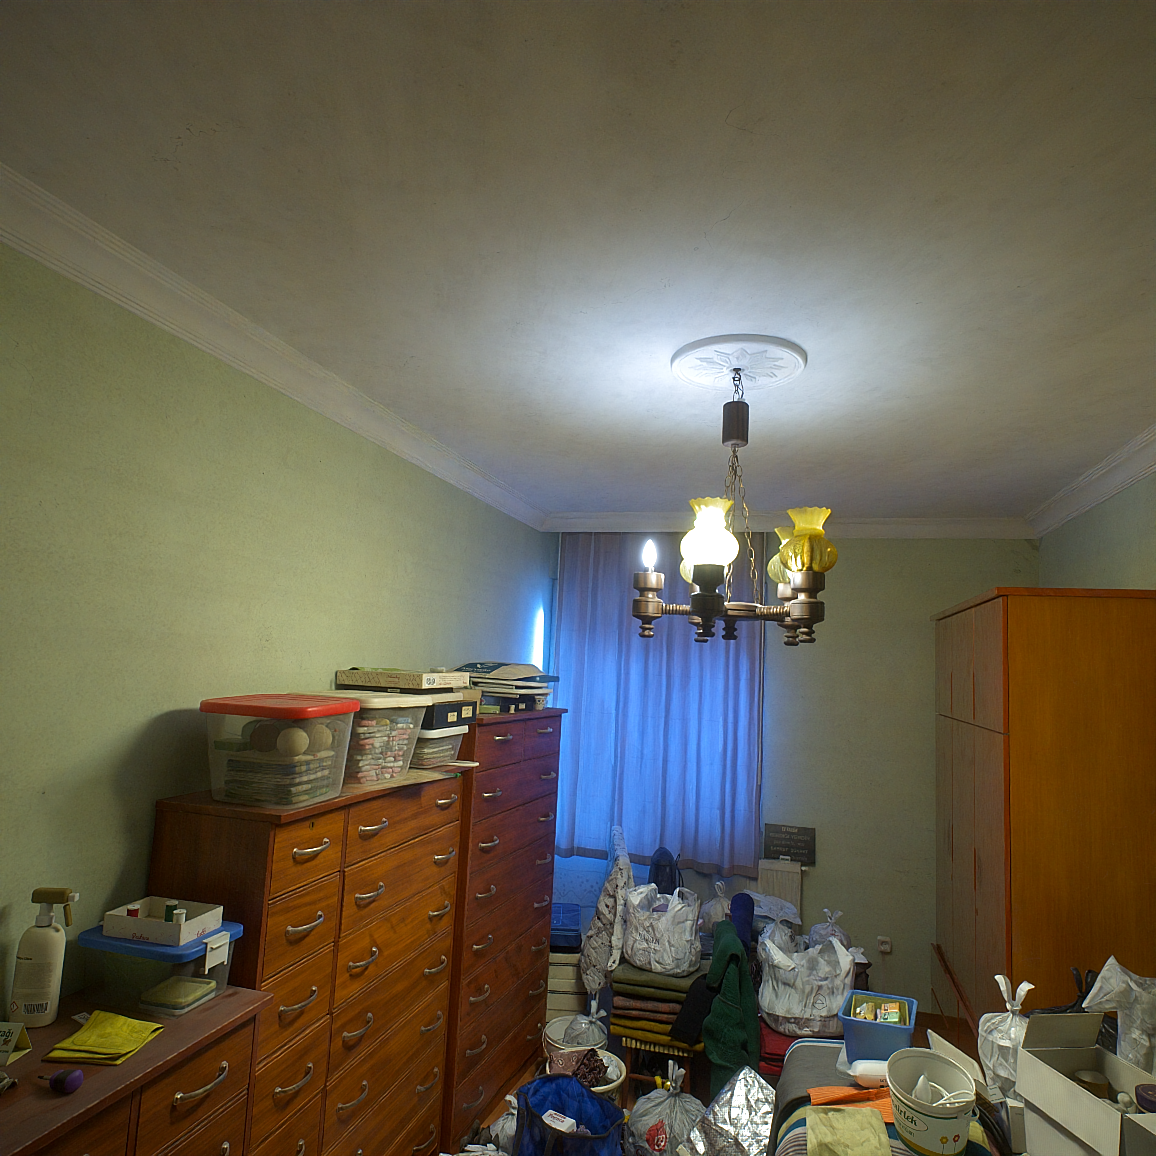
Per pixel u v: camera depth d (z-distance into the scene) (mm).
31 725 1707
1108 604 2810
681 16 1098
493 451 3467
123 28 1169
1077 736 2786
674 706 4599
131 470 1948
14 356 1656
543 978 3696
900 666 4484
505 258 1787
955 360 2234
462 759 3038
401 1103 2576
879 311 1957
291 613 2565
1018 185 1435
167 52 1212
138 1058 1525
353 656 2923
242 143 1423
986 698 3123
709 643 4601
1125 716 2754
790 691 4633
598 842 4675
